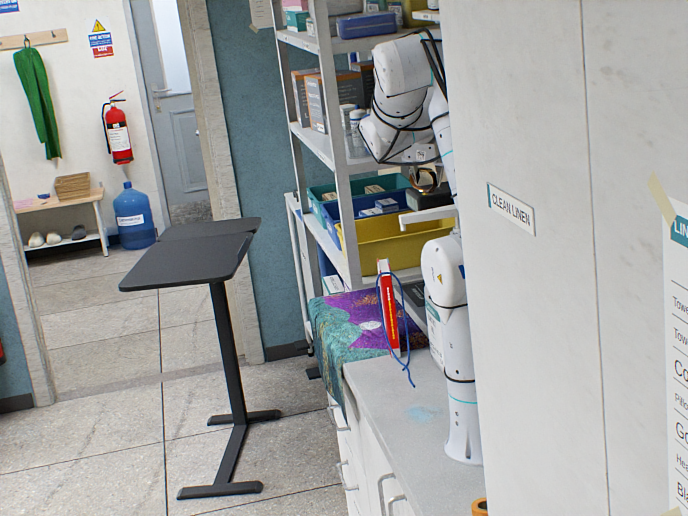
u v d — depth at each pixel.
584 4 0.853
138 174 7.372
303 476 3.714
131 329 5.562
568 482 1.115
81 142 7.228
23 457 4.171
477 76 1.178
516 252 1.151
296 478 3.706
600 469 1.011
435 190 2.666
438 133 1.812
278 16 3.647
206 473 3.832
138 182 7.387
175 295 6.063
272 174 4.609
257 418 4.211
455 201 1.812
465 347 1.776
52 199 7.117
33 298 4.579
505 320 1.241
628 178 0.829
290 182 4.636
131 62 7.150
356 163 2.832
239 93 4.480
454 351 1.793
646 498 0.910
